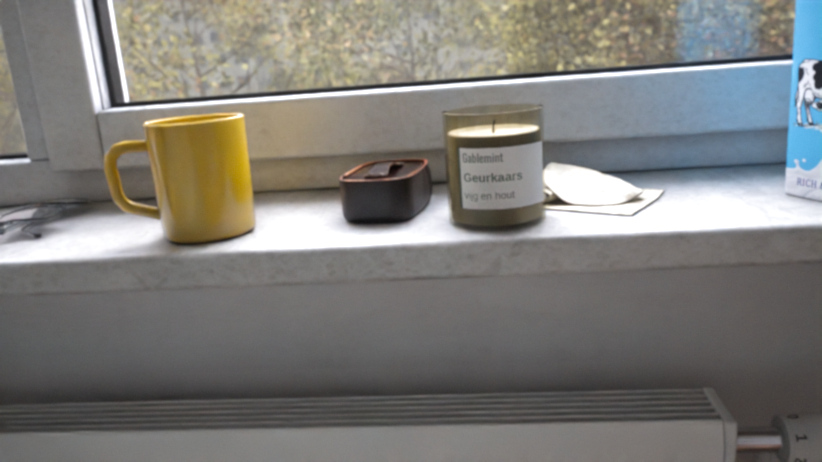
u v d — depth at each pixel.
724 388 0.698
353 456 0.636
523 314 0.697
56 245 0.577
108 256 0.531
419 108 0.677
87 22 0.706
